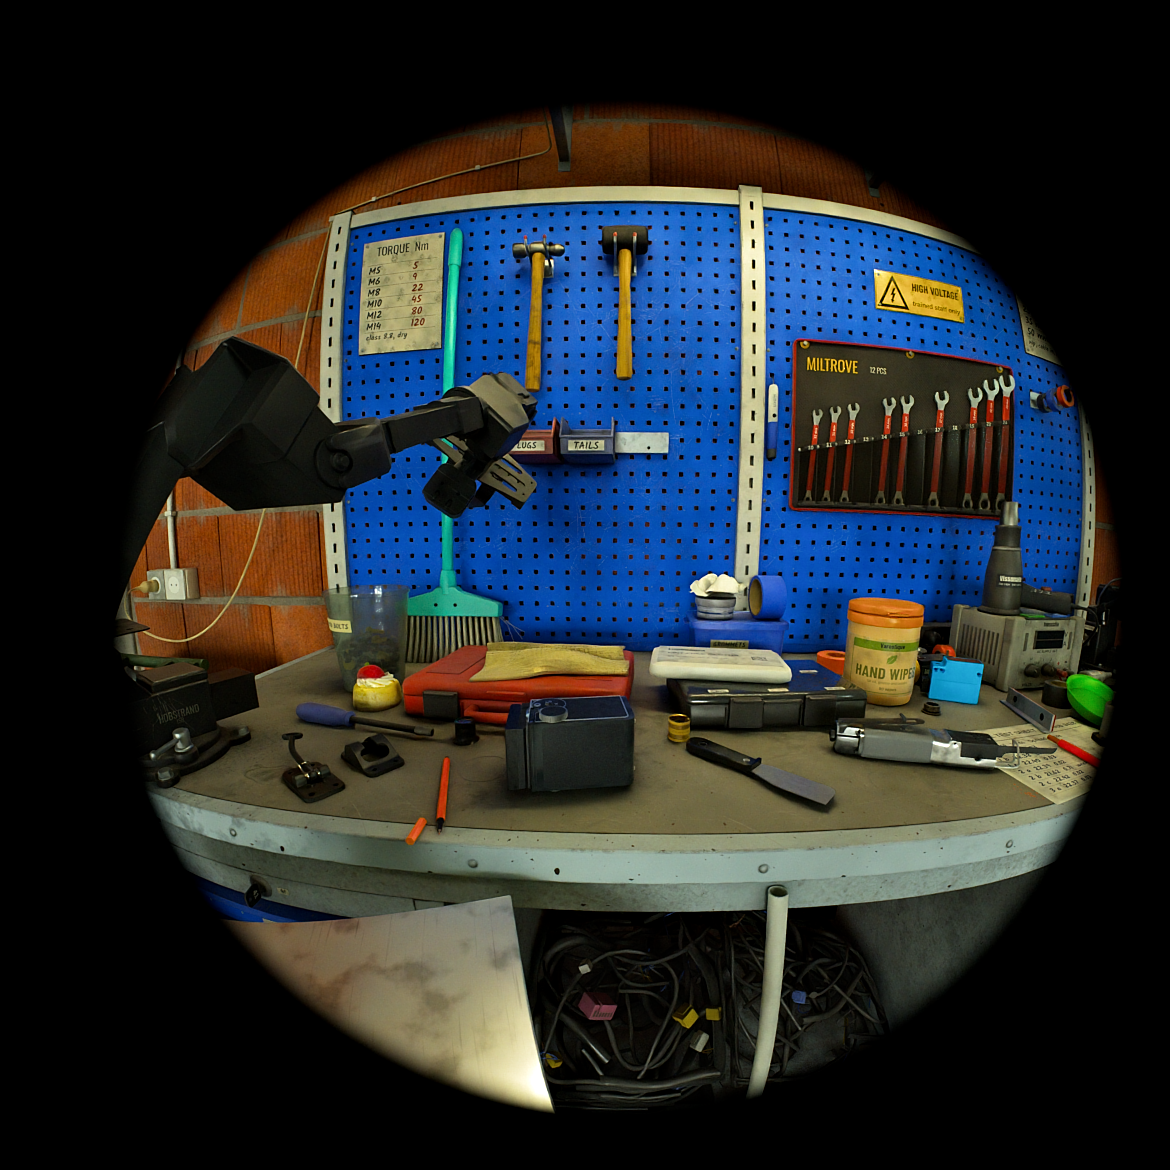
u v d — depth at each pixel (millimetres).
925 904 738
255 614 1127
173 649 1149
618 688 646
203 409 158
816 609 1050
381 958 289
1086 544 995
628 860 391
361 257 930
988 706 705
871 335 944
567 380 976
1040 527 1005
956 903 653
